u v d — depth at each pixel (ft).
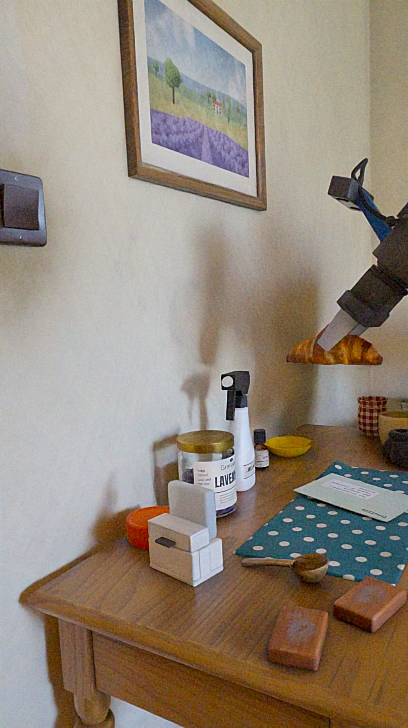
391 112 6.209
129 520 2.466
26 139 2.097
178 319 3.028
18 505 2.104
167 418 2.958
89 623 1.910
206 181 3.197
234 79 3.491
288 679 1.548
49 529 2.244
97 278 2.457
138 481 2.750
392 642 1.679
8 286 2.040
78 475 2.381
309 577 1.992
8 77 2.019
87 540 2.440
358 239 6.102
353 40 5.762
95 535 2.484
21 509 2.117
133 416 2.703
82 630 2.080
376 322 2.560
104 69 2.465
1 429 2.028
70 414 2.331
